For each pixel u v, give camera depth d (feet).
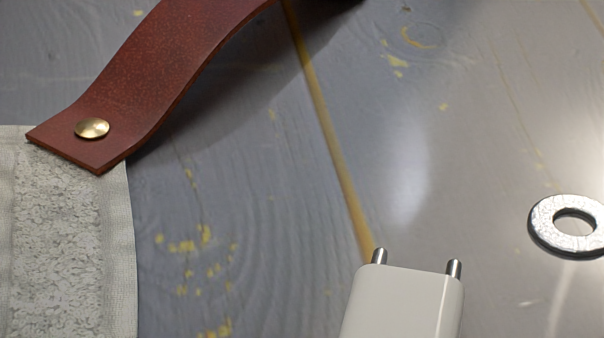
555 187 1.271
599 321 1.135
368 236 1.213
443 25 1.484
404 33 1.471
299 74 1.408
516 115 1.358
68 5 1.505
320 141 1.320
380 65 1.423
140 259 1.186
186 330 1.120
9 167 1.260
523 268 1.184
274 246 1.201
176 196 1.253
